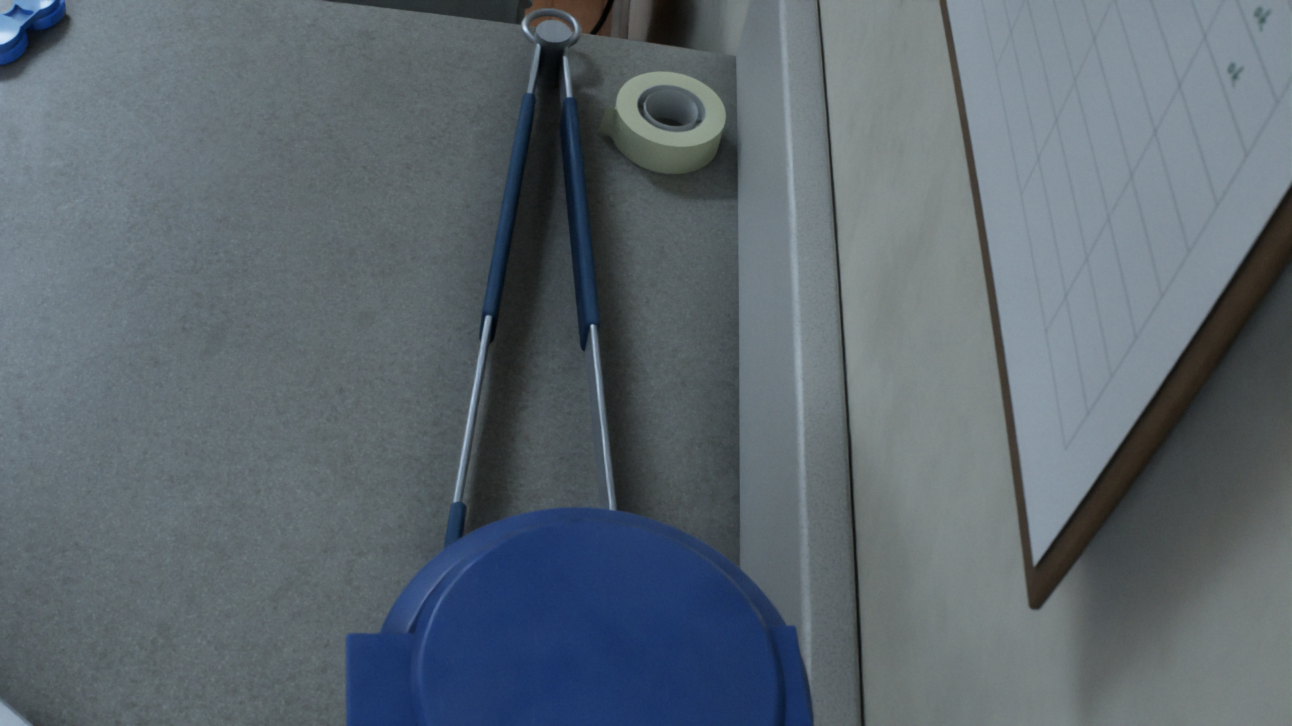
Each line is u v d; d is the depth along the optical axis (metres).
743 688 0.346
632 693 0.340
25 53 0.723
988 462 0.379
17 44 0.716
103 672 0.528
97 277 0.641
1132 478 0.258
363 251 0.675
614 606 0.354
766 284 0.621
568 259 0.691
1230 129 0.230
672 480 0.623
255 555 0.570
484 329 0.625
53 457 0.581
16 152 0.680
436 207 0.698
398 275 0.669
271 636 0.550
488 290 0.638
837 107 0.618
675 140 0.723
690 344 0.670
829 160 0.614
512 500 0.605
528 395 0.639
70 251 0.648
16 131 0.689
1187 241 0.242
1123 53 0.278
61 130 0.693
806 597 0.481
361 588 0.569
